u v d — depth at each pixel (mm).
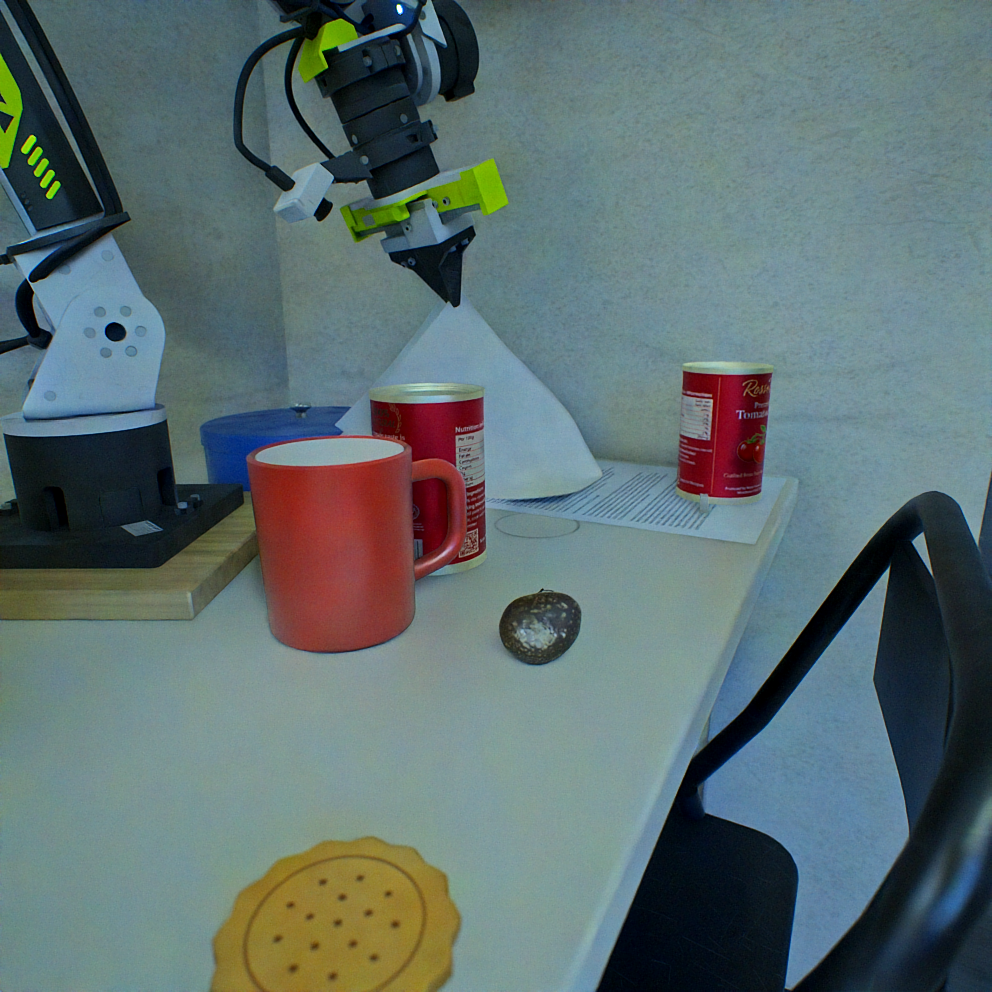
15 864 206
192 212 812
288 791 236
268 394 952
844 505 678
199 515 450
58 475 406
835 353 650
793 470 693
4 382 654
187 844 213
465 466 420
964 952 881
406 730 271
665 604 383
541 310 779
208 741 264
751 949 485
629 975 467
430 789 237
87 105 691
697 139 661
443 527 422
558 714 281
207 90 810
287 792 236
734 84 635
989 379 598
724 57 633
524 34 713
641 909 519
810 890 795
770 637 745
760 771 788
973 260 583
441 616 372
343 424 594
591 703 288
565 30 693
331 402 957
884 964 184
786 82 615
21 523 433
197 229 821
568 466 669
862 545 679
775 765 778
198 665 322
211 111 818
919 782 360
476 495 433
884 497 660
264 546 325
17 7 349
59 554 394
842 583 525
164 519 438
